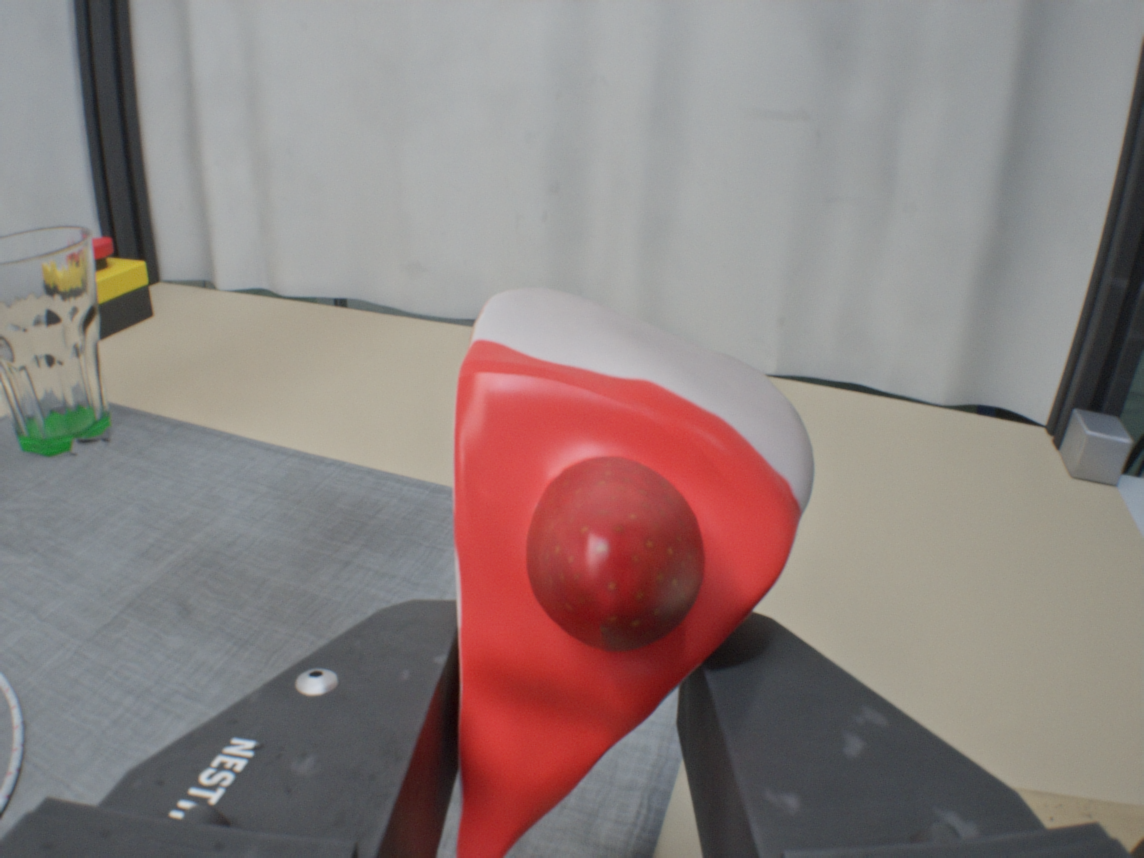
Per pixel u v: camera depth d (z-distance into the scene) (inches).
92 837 2.28
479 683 4.30
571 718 4.33
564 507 3.38
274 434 18.68
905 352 21.94
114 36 24.62
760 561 4.26
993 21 17.11
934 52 18.15
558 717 4.34
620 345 5.36
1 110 22.59
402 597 13.50
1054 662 12.32
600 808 9.79
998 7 16.89
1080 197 18.47
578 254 24.45
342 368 22.46
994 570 14.80
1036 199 19.17
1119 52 16.31
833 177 20.58
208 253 29.16
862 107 19.51
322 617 12.88
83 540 14.20
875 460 18.82
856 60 19.00
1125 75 16.41
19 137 23.66
